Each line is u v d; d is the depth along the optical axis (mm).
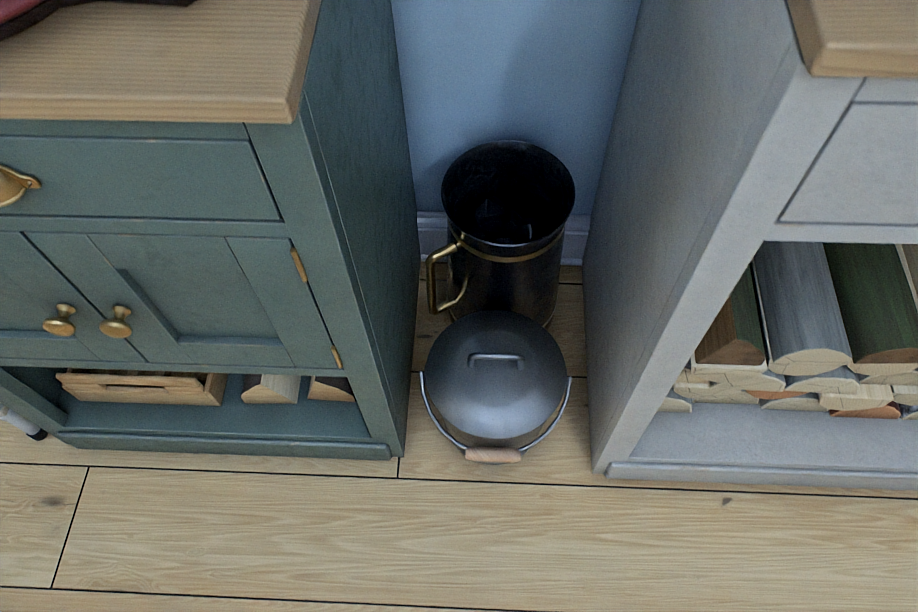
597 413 1085
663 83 721
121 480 1137
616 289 953
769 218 525
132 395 1080
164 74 456
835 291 967
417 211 1238
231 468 1143
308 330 759
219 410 1099
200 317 765
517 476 1126
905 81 407
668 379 789
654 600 1030
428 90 990
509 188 1122
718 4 549
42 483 1138
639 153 829
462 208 1119
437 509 1103
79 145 513
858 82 409
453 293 1154
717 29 550
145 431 1090
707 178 564
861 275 938
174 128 491
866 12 381
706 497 1103
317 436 1075
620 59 927
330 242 607
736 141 499
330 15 552
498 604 1032
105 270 668
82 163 530
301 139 495
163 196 562
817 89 415
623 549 1067
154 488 1129
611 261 999
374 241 792
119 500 1121
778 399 1052
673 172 671
